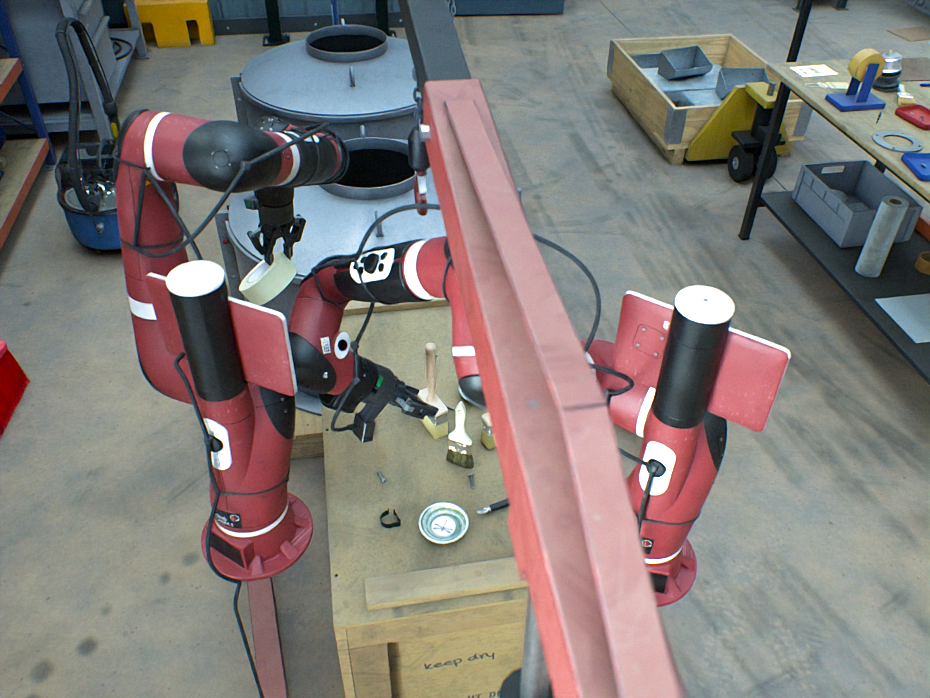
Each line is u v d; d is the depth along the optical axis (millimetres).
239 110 3508
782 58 5392
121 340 3004
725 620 2146
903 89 2959
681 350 1146
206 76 4989
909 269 3065
